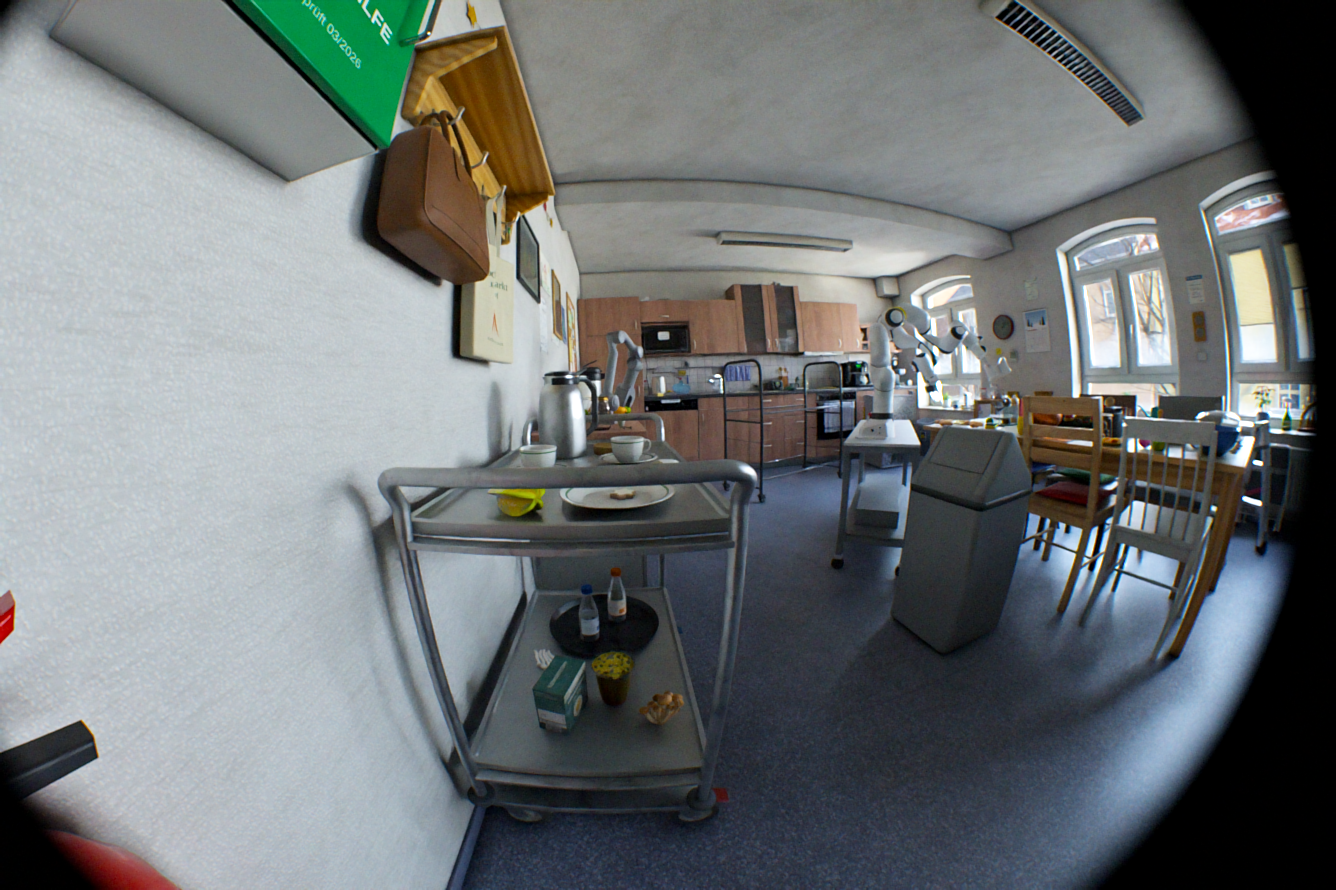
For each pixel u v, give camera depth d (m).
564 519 0.521
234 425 0.247
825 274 4.516
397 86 0.268
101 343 0.118
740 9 0.913
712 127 1.764
